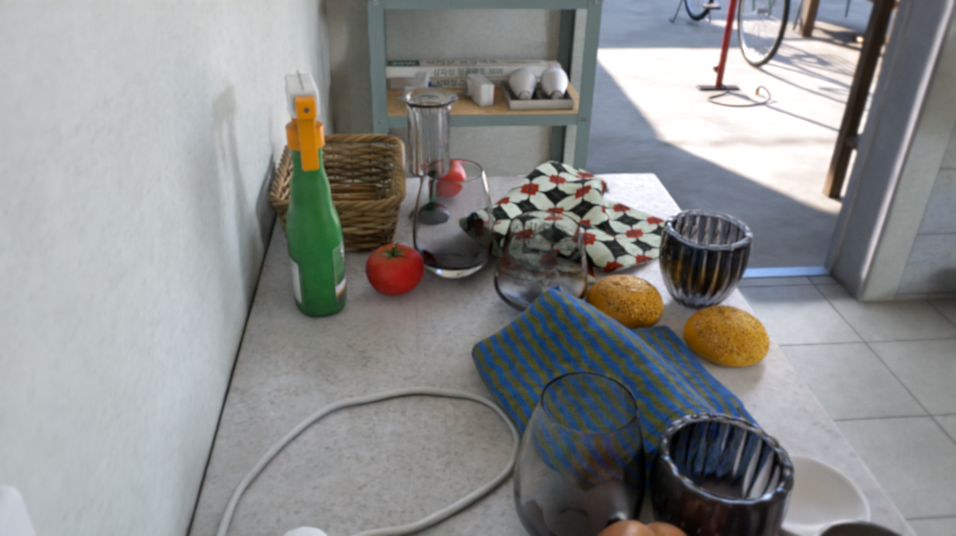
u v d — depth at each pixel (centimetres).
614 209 96.6
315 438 60.9
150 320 46.9
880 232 218.5
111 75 41.7
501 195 100.2
